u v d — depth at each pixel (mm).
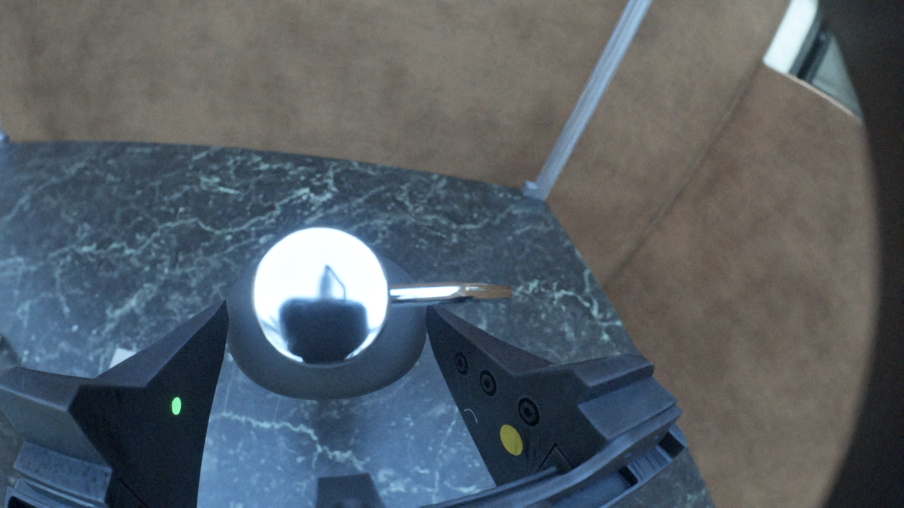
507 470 82
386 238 452
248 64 469
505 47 585
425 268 436
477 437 96
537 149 784
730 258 805
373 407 271
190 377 62
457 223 542
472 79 623
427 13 504
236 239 344
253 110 536
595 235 1079
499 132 728
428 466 245
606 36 596
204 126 515
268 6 406
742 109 754
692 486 287
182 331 66
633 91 710
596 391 62
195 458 55
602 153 835
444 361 113
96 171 289
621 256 1215
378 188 538
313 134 618
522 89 661
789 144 612
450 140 715
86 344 156
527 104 690
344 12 463
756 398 636
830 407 413
